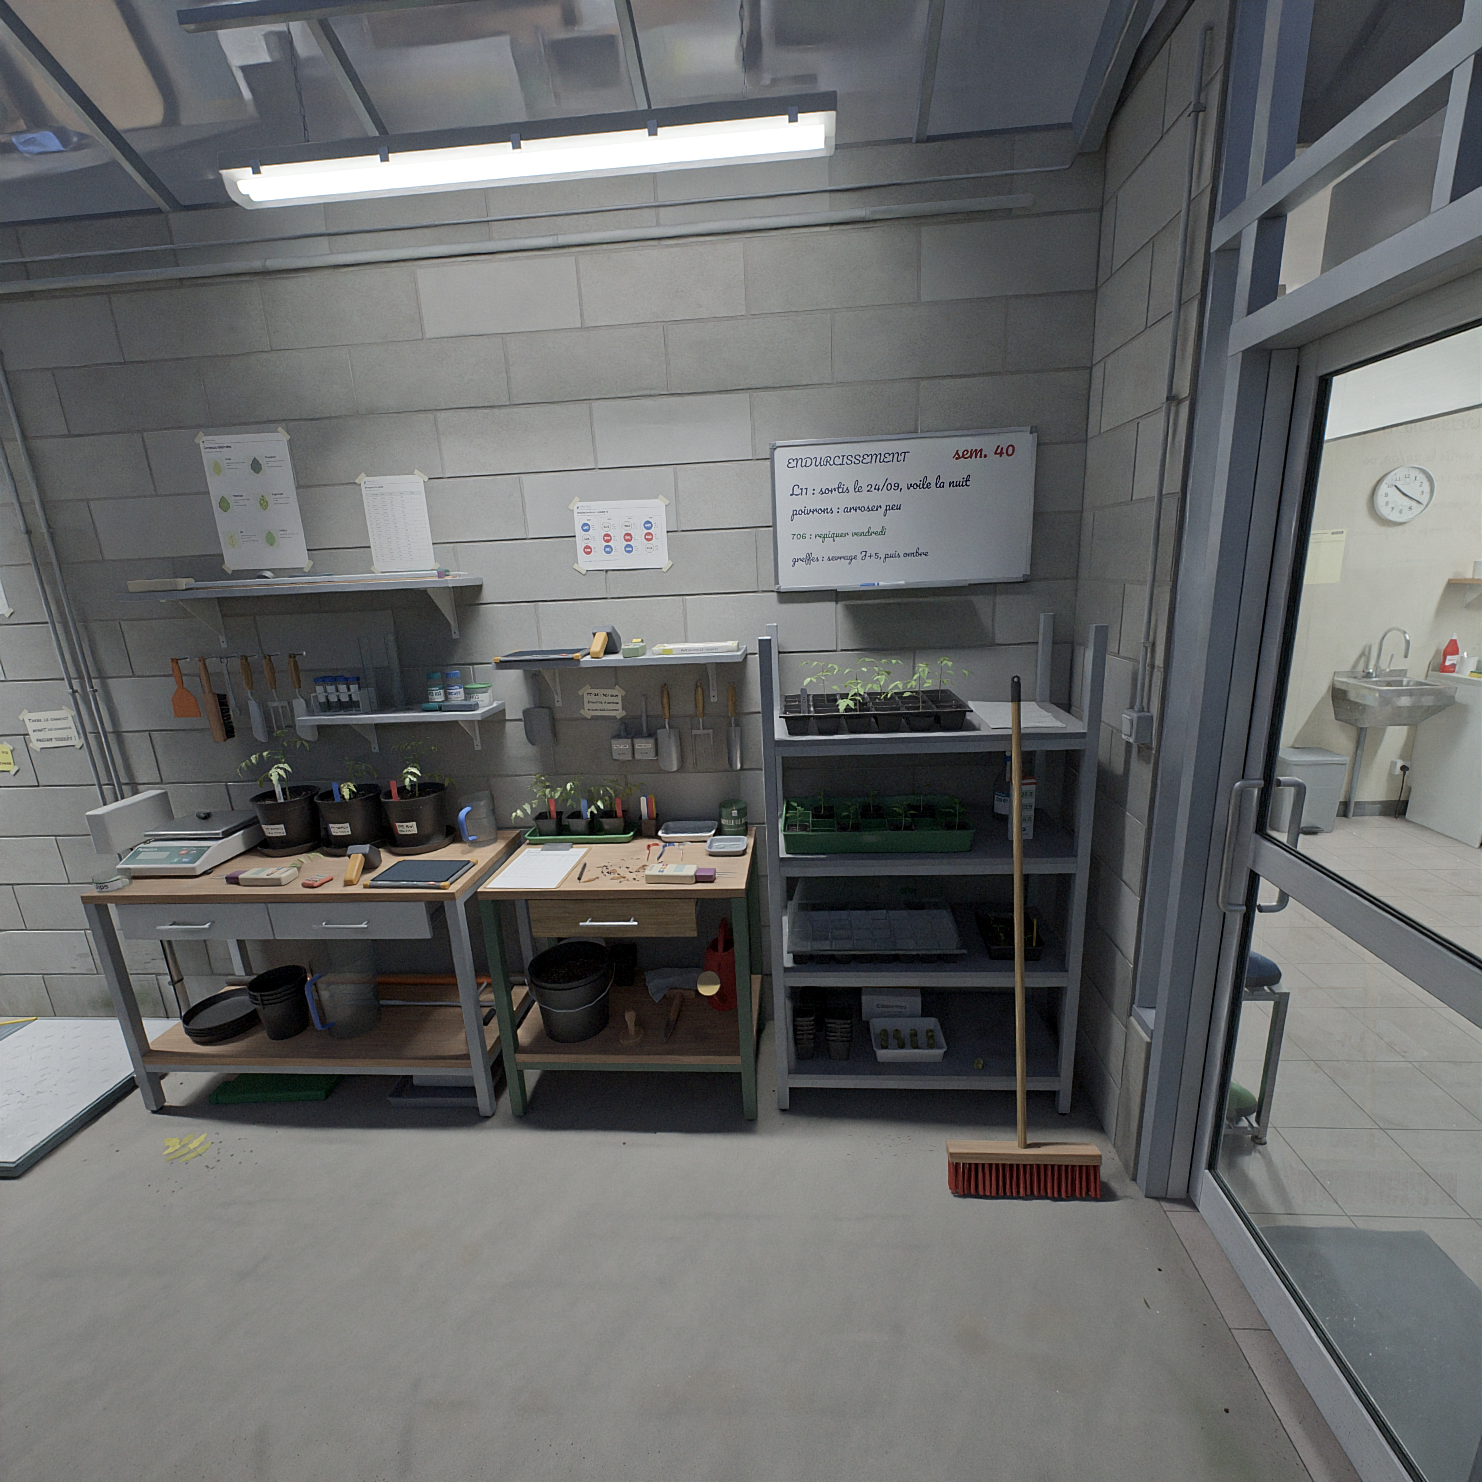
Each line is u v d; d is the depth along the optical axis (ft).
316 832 8.284
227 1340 5.491
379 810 8.186
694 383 7.189
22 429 7.789
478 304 7.146
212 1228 6.458
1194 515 5.320
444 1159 7.103
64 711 8.611
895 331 6.942
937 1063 7.449
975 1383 4.975
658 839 8.019
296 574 7.714
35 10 7.338
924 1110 7.443
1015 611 7.530
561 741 8.261
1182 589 5.458
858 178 6.642
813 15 6.884
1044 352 6.896
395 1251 6.154
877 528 7.379
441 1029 7.961
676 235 6.808
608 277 7.001
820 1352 5.215
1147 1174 6.268
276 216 7.074
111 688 8.496
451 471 7.577
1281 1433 4.617
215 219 7.120
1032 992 8.648
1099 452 6.767
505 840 8.205
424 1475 4.608
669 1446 4.700
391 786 7.798
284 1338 5.486
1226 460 4.819
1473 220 3.002
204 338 7.414
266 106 7.409
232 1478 4.639
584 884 6.956
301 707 8.233
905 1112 7.428
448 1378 5.159
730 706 7.850
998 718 6.856
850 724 6.590
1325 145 3.831
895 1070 7.376
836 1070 7.416
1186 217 5.023
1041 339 6.870
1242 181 4.777
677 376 7.184
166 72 7.396
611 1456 4.661
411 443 7.534
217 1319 5.652
